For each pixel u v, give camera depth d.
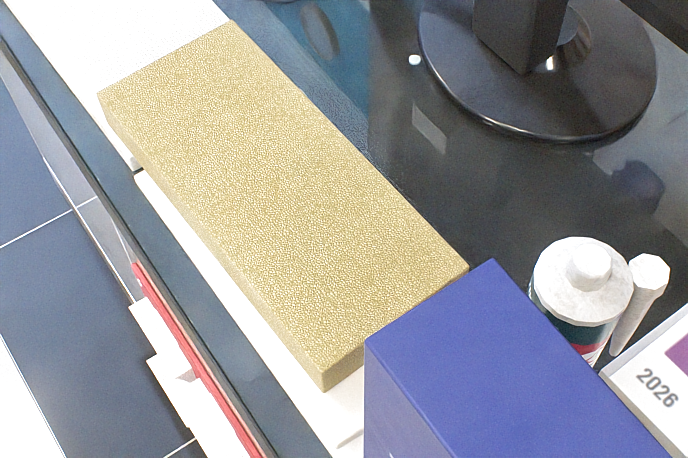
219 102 0.705
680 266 0.707
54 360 1.777
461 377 0.364
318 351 0.594
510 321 0.377
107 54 0.791
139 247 0.716
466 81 0.775
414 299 0.613
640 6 0.649
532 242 0.720
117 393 1.739
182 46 0.736
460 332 0.374
